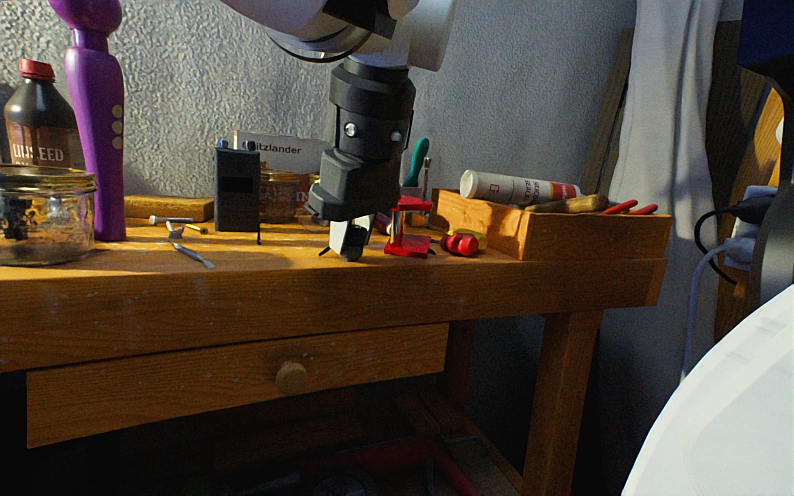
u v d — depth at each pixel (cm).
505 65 111.6
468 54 106.9
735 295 68.6
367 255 59.0
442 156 110.4
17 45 76.2
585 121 126.4
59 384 44.4
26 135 68.0
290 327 51.9
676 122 106.8
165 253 51.6
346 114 43.2
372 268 54.4
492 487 84.7
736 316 68.5
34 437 44.8
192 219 67.9
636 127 109.0
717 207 114.0
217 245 56.9
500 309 64.7
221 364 49.9
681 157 104.3
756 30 16.7
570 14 115.6
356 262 55.1
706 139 114.5
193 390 49.4
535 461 80.3
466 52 106.5
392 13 18.1
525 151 120.9
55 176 42.8
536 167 123.7
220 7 84.9
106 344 44.8
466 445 94.7
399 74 42.8
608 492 104.4
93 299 43.4
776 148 108.7
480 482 85.4
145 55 82.2
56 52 77.8
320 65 93.9
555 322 74.2
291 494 78.8
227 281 47.7
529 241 64.1
